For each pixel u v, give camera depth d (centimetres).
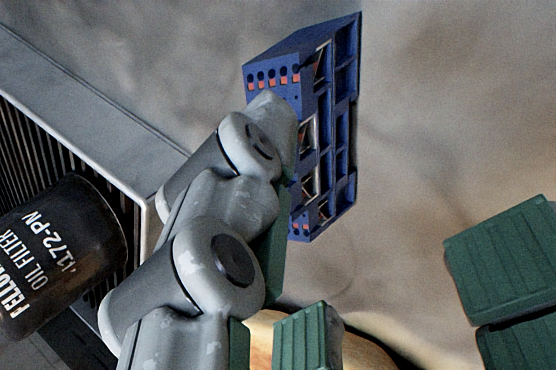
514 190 14.6
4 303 28.3
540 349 7.4
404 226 18.5
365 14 14.7
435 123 15.2
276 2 16.7
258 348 28.8
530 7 11.7
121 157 26.3
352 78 16.0
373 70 15.6
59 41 29.4
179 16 20.6
